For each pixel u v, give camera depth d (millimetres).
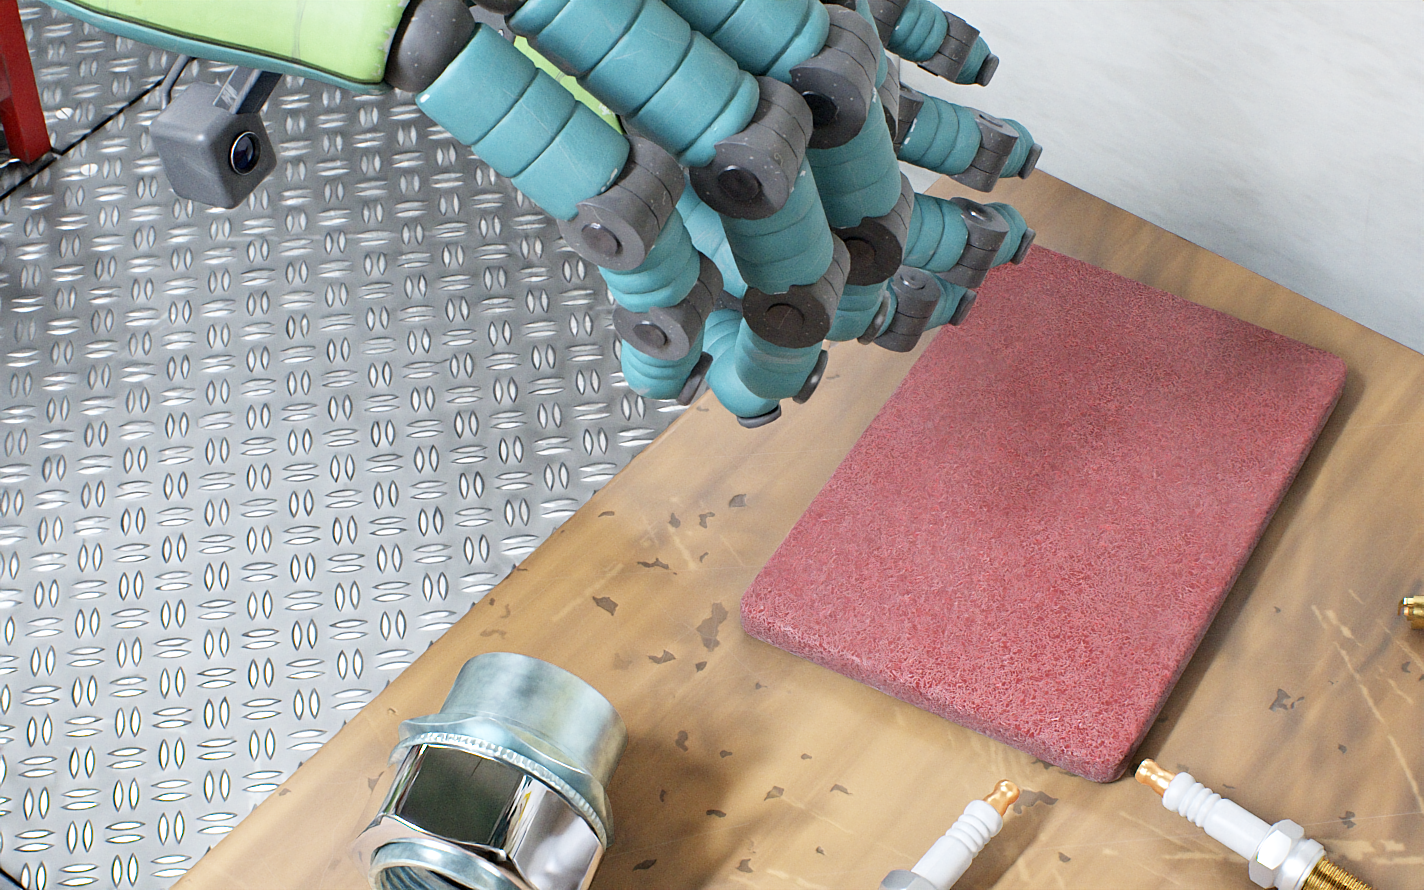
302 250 2012
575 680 581
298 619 1769
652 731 629
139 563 1805
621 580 661
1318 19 722
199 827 1656
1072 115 807
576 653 645
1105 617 637
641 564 664
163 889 1625
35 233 2036
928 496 664
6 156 2098
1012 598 642
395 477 1853
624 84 383
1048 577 646
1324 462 681
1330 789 612
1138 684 623
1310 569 657
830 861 603
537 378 1914
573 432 1877
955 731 627
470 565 1797
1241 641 642
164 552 1811
